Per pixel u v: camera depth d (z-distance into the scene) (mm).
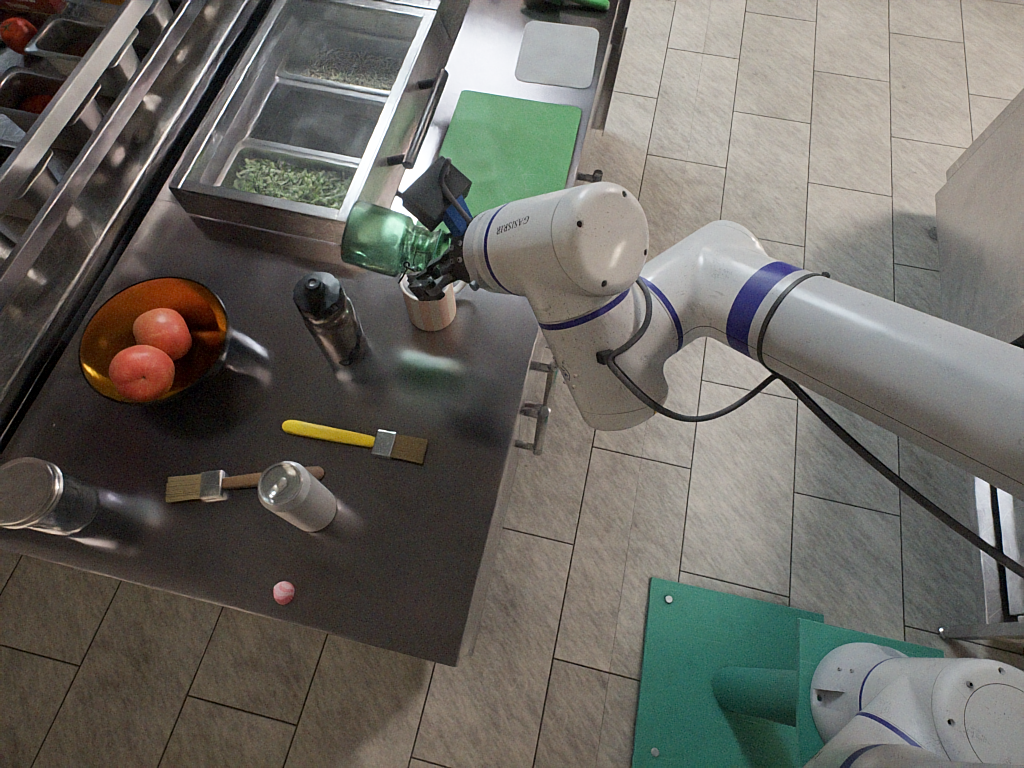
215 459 933
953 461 462
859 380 496
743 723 1532
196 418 960
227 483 906
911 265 2109
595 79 1267
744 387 1921
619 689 1574
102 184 1100
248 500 907
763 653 1598
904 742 734
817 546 1722
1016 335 1528
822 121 2382
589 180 1350
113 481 919
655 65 2510
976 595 1525
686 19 2623
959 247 1888
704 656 1594
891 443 1846
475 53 1298
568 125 1199
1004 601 1494
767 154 2314
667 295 612
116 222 1079
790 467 1815
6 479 795
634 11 2644
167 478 920
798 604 1659
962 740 709
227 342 924
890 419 487
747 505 1768
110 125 1045
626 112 2403
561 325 588
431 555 875
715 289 605
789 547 1720
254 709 1555
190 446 941
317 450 939
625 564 1701
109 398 881
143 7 1063
